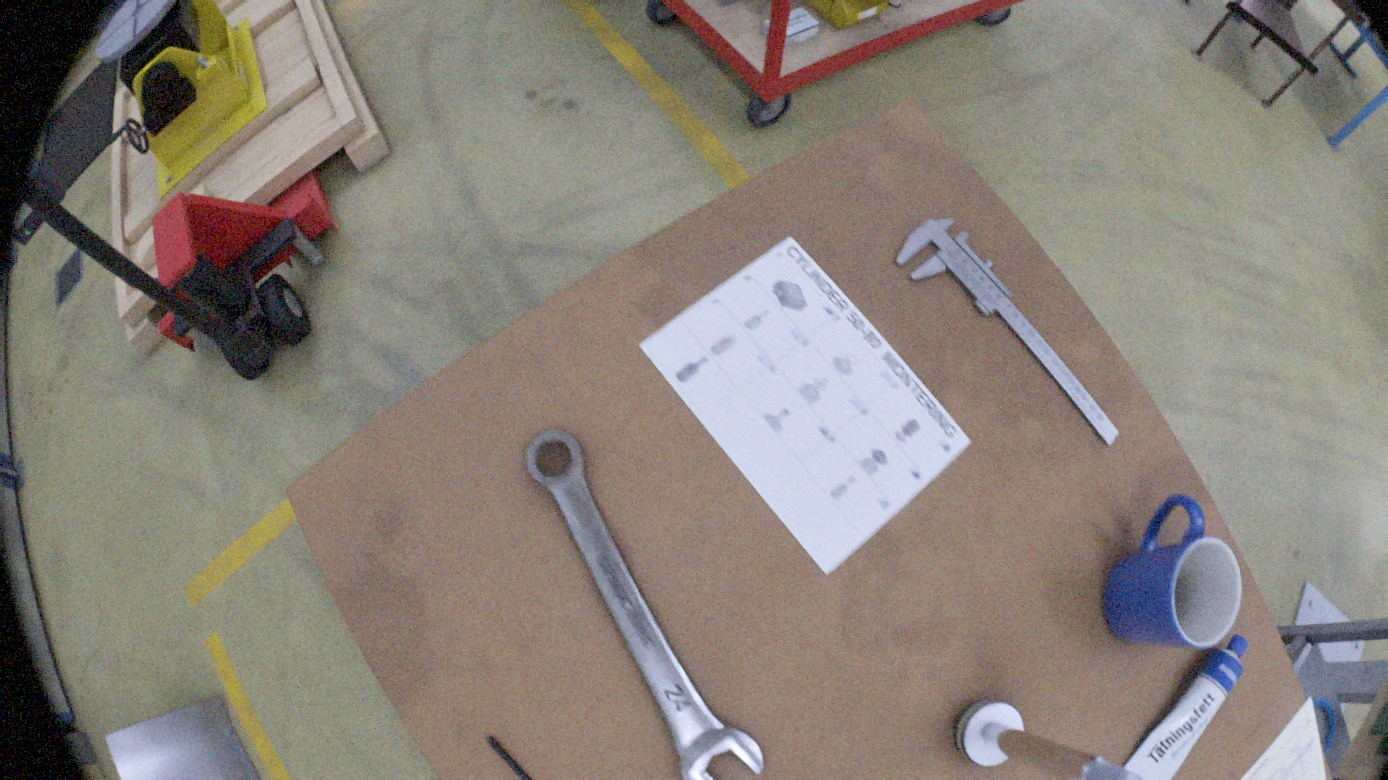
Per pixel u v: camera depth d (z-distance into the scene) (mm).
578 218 1499
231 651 1174
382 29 1673
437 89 1600
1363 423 1496
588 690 424
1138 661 442
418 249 1462
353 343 1392
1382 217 1797
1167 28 1905
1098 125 1693
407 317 1415
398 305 1422
